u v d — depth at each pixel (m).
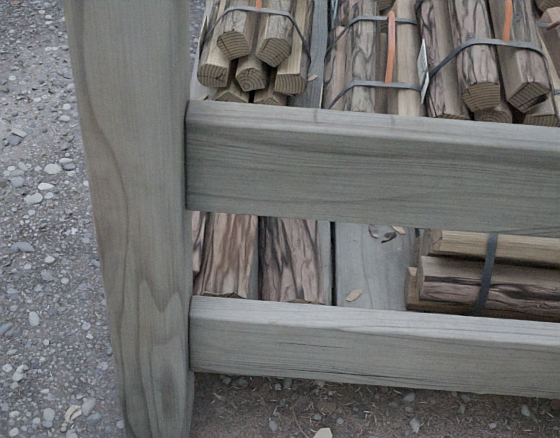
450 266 1.107
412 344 0.949
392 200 0.776
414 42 1.373
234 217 1.217
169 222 0.775
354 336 0.943
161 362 0.955
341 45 1.474
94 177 0.736
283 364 0.994
